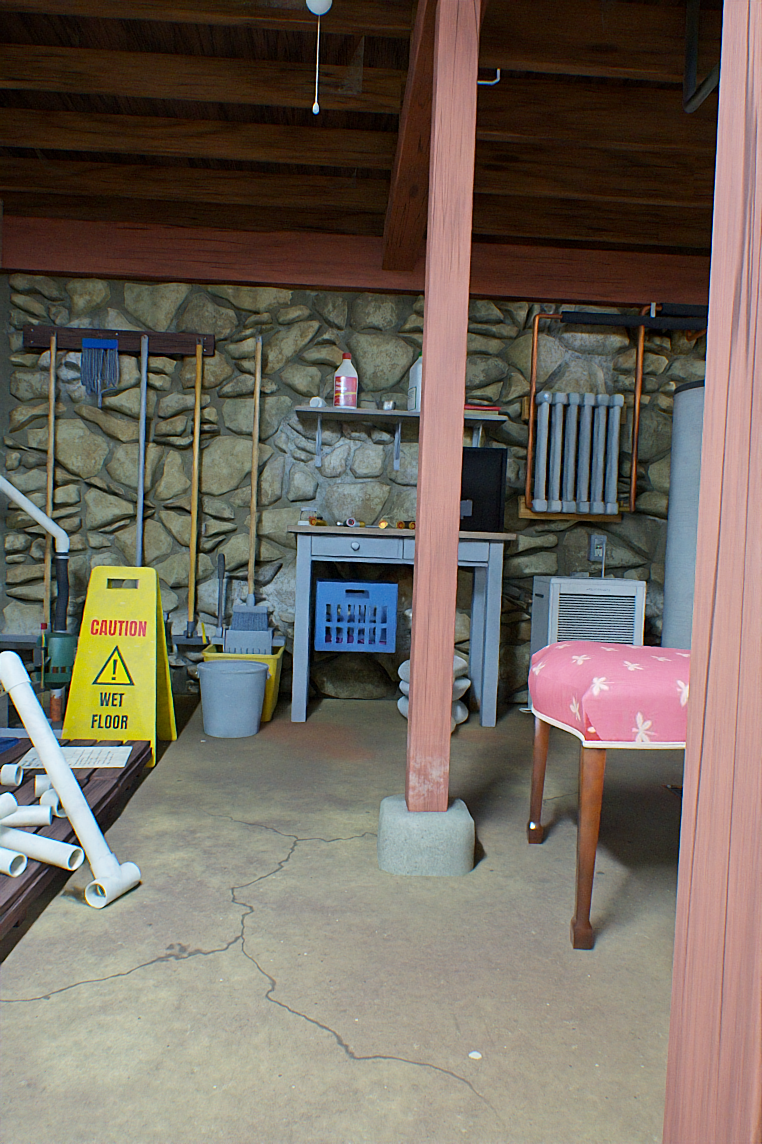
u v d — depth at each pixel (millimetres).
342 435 3703
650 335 3745
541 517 3657
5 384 3610
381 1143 969
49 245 3522
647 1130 1007
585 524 3784
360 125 3007
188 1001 1253
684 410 3297
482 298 3699
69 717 2533
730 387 378
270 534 3659
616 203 3509
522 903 1650
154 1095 1038
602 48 2275
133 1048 1132
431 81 2125
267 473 3624
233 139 3015
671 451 3439
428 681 1814
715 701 382
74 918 1510
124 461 3597
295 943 1449
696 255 3742
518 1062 1134
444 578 1806
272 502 3668
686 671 1521
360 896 1654
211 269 3565
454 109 1762
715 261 398
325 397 3671
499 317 3665
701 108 2702
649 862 1895
